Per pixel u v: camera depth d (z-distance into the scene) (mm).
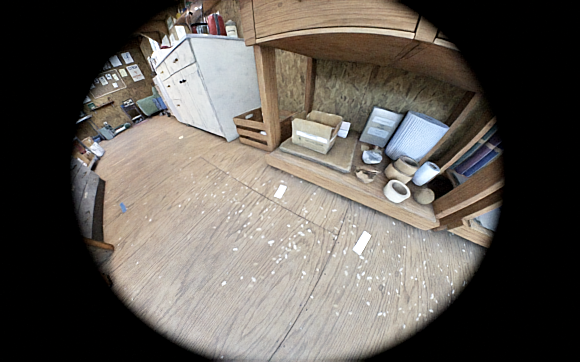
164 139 1224
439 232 419
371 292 302
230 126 1000
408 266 343
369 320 234
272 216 551
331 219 535
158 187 661
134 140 1332
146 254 362
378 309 255
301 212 565
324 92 806
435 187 641
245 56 750
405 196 386
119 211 495
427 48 124
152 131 1520
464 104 304
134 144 1218
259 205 594
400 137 542
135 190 631
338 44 255
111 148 1227
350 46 256
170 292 279
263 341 207
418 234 434
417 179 469
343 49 302
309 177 607
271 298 312
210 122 953
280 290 332
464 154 418
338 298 303
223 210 567
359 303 282
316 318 261
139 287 258
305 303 299
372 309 259
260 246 450
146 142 1218
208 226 501
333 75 685
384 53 250
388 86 556
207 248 428
